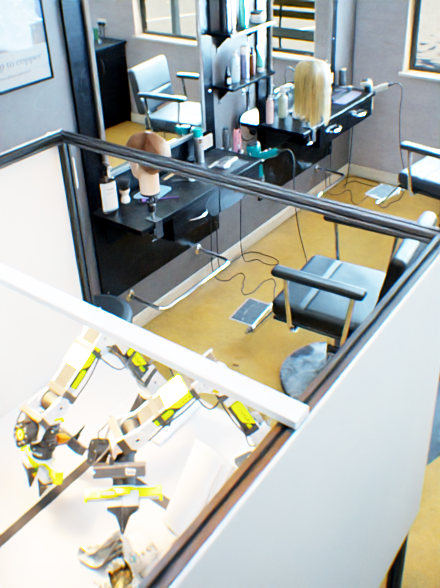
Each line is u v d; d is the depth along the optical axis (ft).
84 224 10.531
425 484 8.922
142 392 6.668
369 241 14.727
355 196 16.754
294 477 3.006
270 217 15.276
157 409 5.220
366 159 17.530
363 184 17.358
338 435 3.374
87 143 6.311
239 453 6.253
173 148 11.740
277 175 14.929
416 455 5.019
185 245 12.770
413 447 4.866
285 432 2.927
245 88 13.162
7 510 5.873
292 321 9.823
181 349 3.391
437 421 9.861
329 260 10.736
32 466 5.785
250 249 14.665
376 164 17.398
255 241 14.909
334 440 3.342
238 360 11.363
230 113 12.967
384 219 4.630
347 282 10.153
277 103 14.156
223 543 2.552
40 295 3.895
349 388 3.334
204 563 2.458
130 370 6.491
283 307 9.747
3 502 5.950
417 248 8.771
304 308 9.634
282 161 14.950
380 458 4.170
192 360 3.310
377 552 4.746
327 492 3.457
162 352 3.377
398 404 4.206
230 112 12.958
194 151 12.028
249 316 11.099
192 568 2.387
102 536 5.595
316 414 3.039
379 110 16.740
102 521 5.725
